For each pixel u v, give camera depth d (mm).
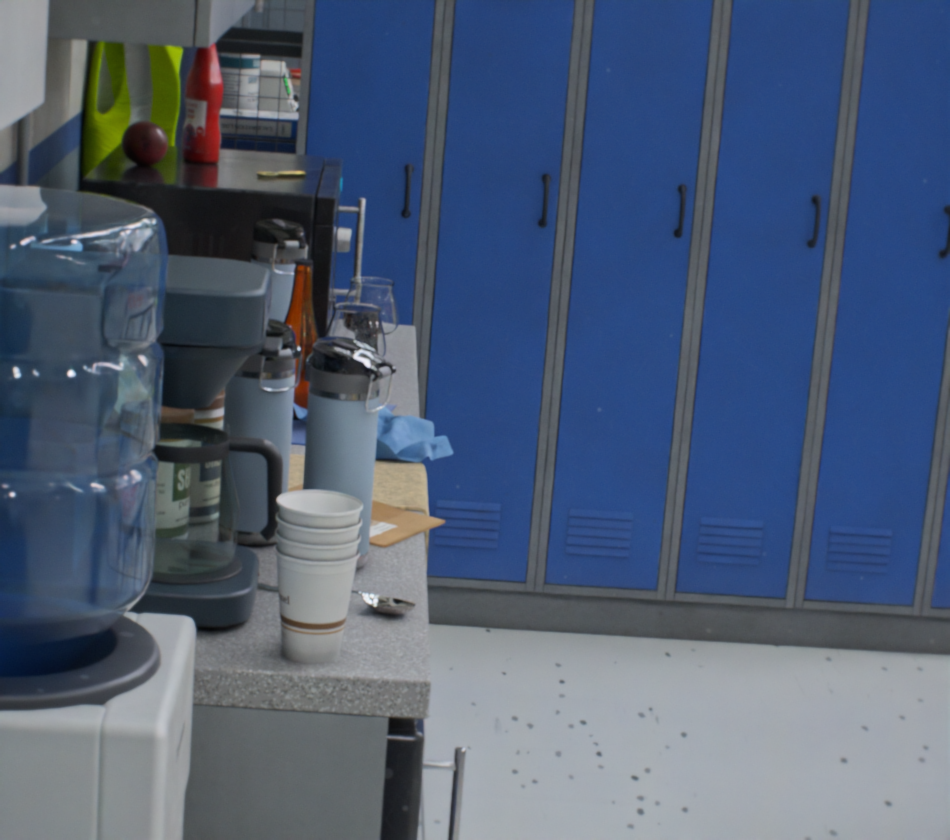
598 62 5093
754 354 5252
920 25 5094
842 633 5432
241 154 3927
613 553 5346
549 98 5108
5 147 3306
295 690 2296
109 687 1984
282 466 2448
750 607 5410
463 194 5151
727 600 5383
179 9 2782
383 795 2349
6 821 1942
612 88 5107
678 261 5199
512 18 5066
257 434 2666
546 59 5088
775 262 5206
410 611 2514
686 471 5311
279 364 2656
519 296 5206
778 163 5155
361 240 3880
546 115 5116
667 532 5342
